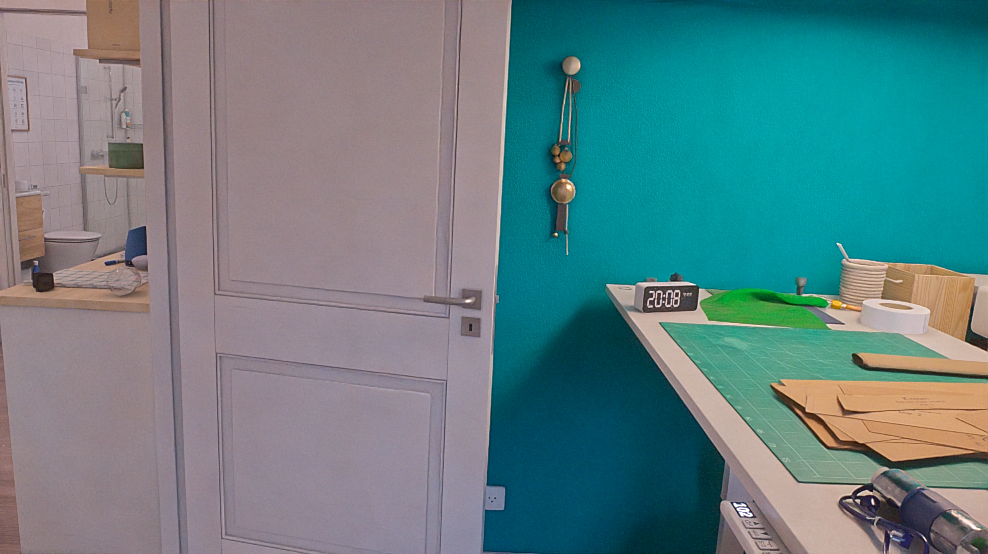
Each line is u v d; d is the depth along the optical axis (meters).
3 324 2.202
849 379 1.389
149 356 2.222
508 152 2.183
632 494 2.395
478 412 1.932
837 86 2.146
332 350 1.988
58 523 2.330
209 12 1.893
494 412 2.340
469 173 1.823
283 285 1.993
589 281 2.258
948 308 2.024
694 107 2.158
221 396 2.097
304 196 1.928
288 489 2.099
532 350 2.301
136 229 2.681
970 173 2.194
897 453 1.022
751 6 2.103
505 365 2.310
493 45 1.755
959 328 2.035
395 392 1.975
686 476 2.383
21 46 5.949
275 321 2.008
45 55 6.282
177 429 2.177
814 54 2.128
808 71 2.138
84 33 6.870
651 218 2.221
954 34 2.117
